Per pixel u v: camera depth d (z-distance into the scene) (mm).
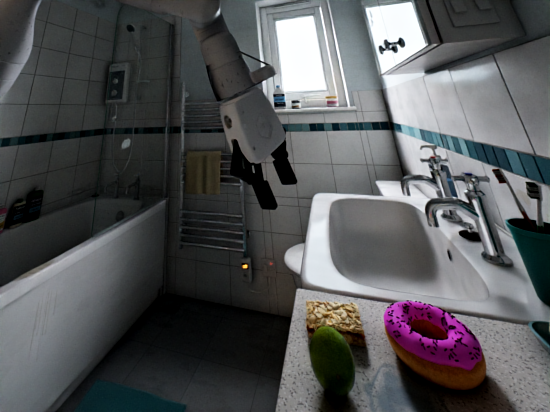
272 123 465
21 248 1606
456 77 766
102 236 1438
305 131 1886
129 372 1284
